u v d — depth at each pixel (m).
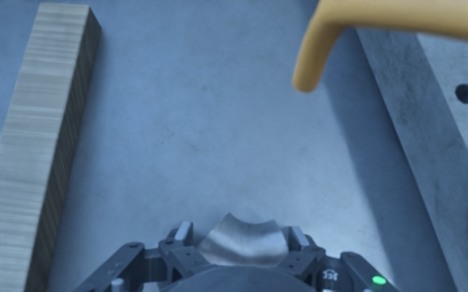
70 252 0.233
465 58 0.191
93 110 0.263
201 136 0.260
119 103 0.266
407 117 0.220
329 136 0.265
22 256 0.203
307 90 0.072
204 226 0.241
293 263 0.154
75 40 0.246
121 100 0.266
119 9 0.290
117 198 0.245
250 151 0.259
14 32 0.280
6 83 0.267
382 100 0.275
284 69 0.280
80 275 0.229
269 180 0.253
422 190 0.222
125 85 0.270
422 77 0.198
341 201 0.250
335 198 0.251
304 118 0.268
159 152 0.256
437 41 0.194
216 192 0.248
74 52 0.243
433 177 0.208
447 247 0.208
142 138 0.258
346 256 0.177
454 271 0.206
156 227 0.240
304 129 0.265
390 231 0.245
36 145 0.223
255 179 0.252
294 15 0.295
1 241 0.205
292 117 0.268
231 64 0.279
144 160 0.253
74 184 0.246
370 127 0.268
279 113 0.269
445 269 0.239
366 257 0.240
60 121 0.228
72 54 0.243
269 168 0.255
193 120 0.264
